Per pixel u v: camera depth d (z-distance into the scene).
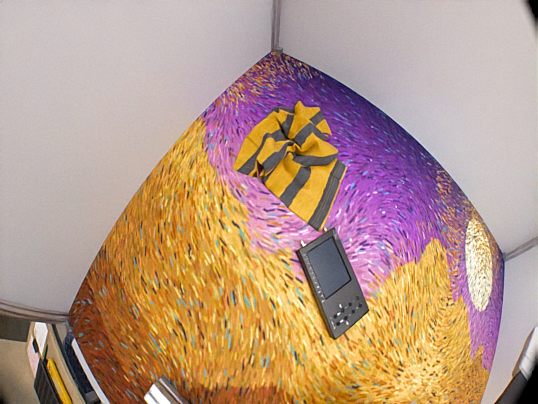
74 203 0.208
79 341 0.206
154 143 0.340
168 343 0.239
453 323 0.211
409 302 0.253
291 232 0.317
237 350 0.242
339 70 0.463
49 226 0.163
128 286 0.272
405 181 0.357
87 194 0.231
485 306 0.194
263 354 0.240
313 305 0.269
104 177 0.256
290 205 0.334
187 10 0.243
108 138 0.236
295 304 0.271
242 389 0.215
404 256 0.290
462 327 0.199
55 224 0.175
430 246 0.292
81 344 0.204
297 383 0.218
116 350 0.219
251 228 0.320
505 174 0.176
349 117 0.429
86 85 0.161
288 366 0.231
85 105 0.173
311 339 0.247
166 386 0.196
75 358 0.473
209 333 0.251
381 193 0.345
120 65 0.197
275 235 0.316
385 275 0.280
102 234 0.292
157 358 0.226
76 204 0.213
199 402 0.201
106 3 0.123
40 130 0.113
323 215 0.320
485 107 0.177
